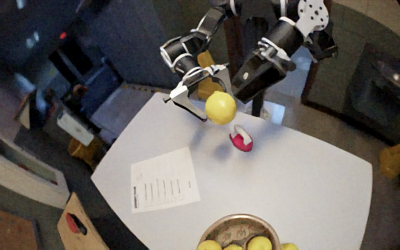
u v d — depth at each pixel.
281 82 1.637
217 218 0.383
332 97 1.008
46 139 1.127
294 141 0.437
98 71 4.747
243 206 0.381
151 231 0.404
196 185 0.459
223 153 0.496
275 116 0.864
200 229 0.376
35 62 2.472
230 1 0.356
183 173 0.495
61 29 2.649
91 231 0.370
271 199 0.366
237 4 0.354
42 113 1.635
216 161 0.487
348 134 0.979
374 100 0.455
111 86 3.105
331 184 0.312
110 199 0.511
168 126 0.638
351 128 0.991
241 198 0.396
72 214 0.416
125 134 0.698
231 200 0.402
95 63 4.794
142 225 0.423
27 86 1.660
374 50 0.329
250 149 0.460
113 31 1.440
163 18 1.067
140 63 1.861
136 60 1.839
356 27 0.357
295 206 0.328
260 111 0.811
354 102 0.650
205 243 0.279
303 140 0.426
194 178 0.474
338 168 0.325
